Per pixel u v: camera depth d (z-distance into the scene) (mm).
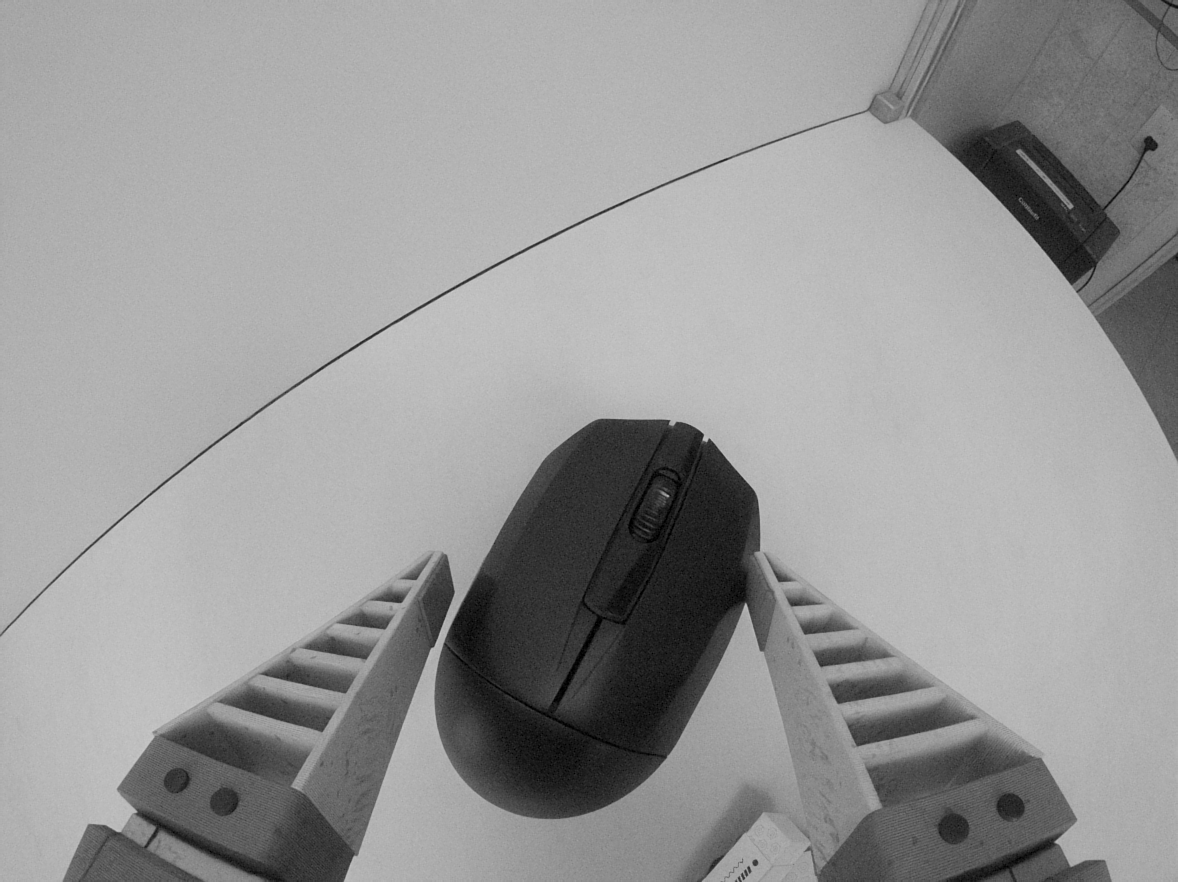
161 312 146
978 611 182
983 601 183
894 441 210
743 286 239
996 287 237
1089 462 199
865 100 277
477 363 231
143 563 205
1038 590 181
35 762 158
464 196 198
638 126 213
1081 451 201
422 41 125
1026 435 207
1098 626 169
